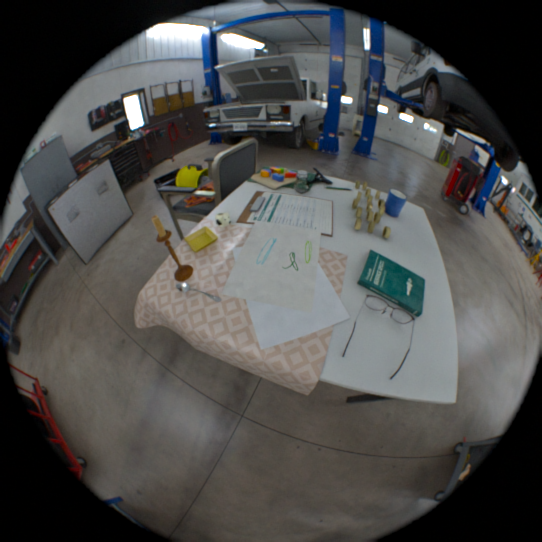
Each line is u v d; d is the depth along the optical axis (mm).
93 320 1142
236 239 555
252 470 645
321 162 2932
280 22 1824
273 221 601
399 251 527
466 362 856
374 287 425
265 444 745
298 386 361
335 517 391
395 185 2555
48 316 1095
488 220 2456
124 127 2090
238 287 450
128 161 2400
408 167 3497
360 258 507
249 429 798
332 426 790
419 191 2558
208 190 1232
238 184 1115
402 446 631
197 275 476
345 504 450
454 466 356
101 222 1618
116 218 1831
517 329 830
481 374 746
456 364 294
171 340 1100
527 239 2067
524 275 1354
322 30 2127
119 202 1789
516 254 1759
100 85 954
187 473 590
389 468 556
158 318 471
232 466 654
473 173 1663
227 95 4089
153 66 1597
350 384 313
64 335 1006
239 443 745
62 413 552
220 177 896
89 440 523
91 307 1219
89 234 1489
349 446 703
